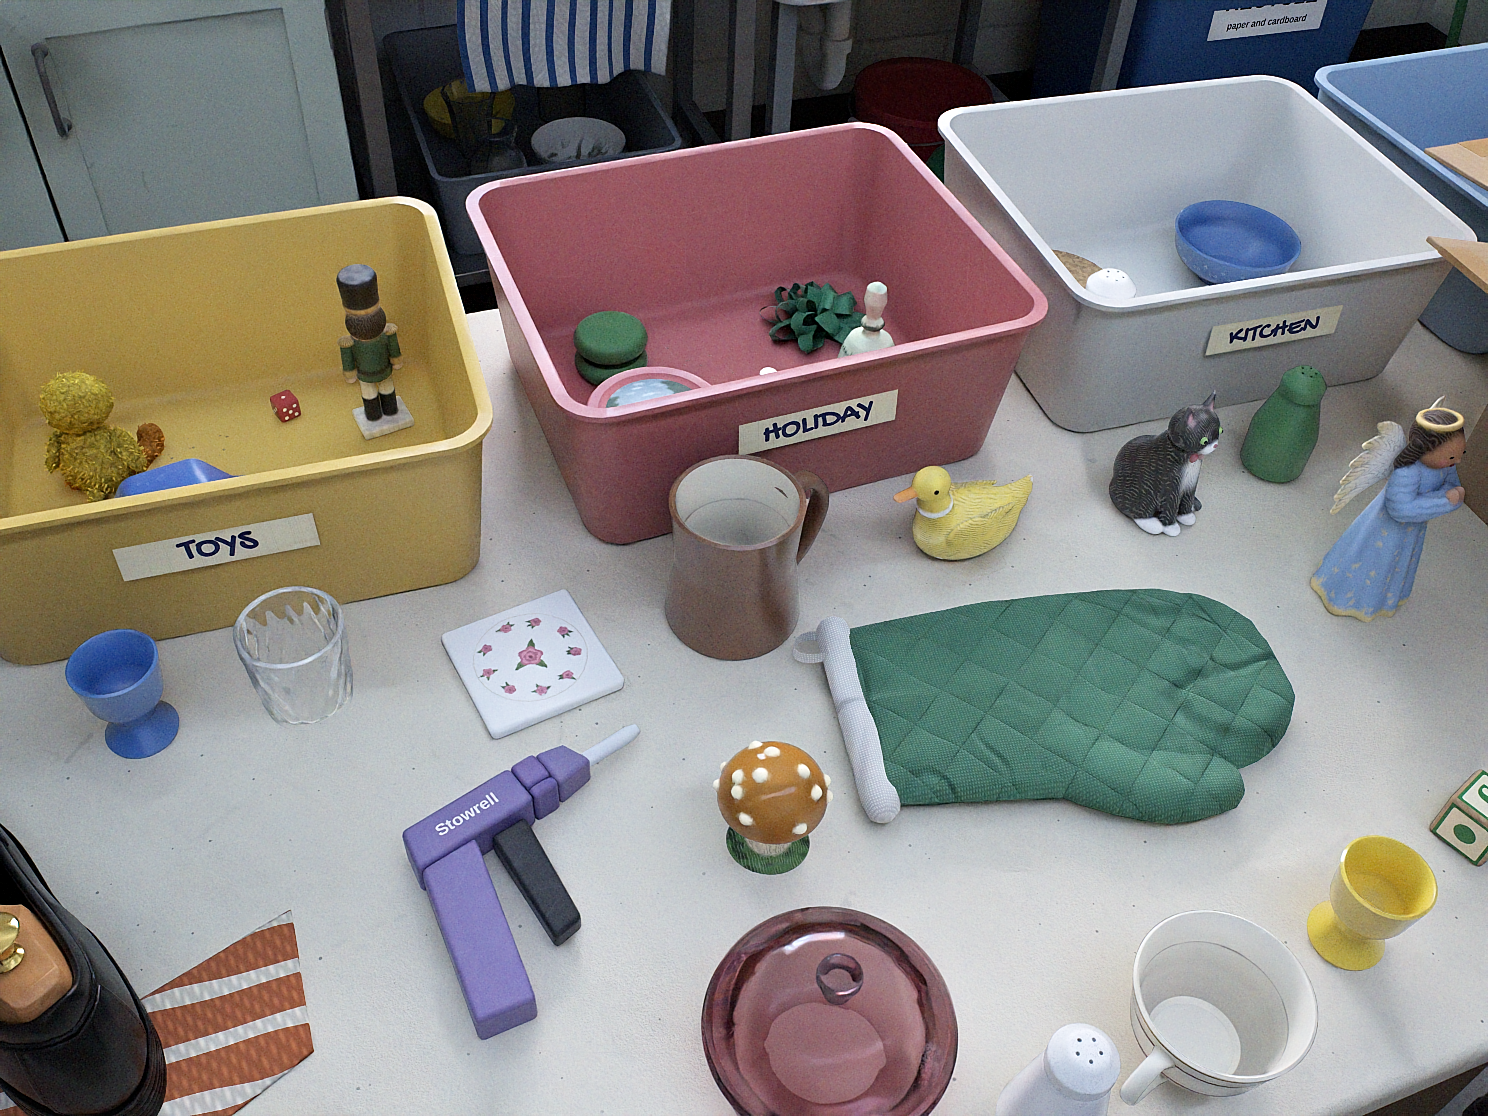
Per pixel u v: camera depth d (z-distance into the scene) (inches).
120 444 34.43
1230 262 44.91
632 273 40.72
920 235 39.47
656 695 31.80
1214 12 89.31
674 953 27.27
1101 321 35.41
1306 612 34.53
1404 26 119.60
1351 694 32.70
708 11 96.42
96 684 29.46
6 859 24.89
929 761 29.57
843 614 33.81
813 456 35.10
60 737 30.19
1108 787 29.41
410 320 38.87
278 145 68.38
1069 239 45.70
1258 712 30.85
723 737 31.04
